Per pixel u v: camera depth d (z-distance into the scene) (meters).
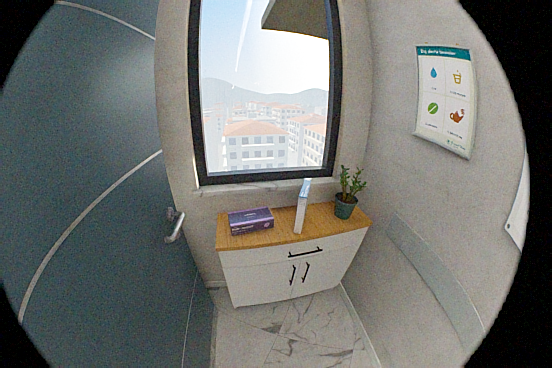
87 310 0.124
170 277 0.482
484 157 0.165
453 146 0.313
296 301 1.158
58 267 0.099
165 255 0.477
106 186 0.247
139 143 0.365
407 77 0.456
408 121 0.538
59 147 0.123
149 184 0.422
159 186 0.483
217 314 1.034
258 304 1.151
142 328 0.253
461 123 0.248
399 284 0.587
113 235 0.255
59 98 0.099
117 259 0.252
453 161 0.328
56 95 0.090
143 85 0.341
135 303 0.267
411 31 0.289
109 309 0.179
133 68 0.276
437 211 0.422
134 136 0.340
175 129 0.705
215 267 1.174
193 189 0.859
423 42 0.265
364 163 0.924
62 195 0.134
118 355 0.131
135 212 0.346
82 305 0.119
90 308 0.133
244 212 0.845
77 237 0.157
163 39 0.488
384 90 0.635
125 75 0.255
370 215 0.892
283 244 0.757
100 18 0.096
